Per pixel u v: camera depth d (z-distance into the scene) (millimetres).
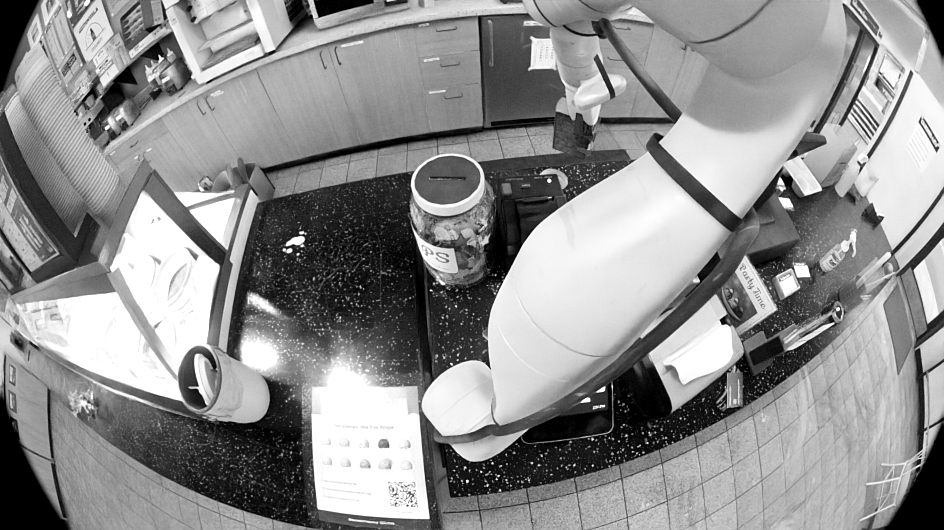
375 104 1816
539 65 1741
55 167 223
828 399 960
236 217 763
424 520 443
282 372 601
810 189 806
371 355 626
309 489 463
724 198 113
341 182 2018
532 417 200
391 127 1981
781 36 59
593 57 410
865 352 1002
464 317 701
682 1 72
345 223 808
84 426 822
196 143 1661
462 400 309
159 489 831
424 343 843
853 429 741
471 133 2195
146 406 501
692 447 1070
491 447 268
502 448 284
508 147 2102
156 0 984
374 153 2145
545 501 1037
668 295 137
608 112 2070
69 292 302
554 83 1856
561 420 553
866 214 778
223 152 1804
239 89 1471
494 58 1679
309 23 1570
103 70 990
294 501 444
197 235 584
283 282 722
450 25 1472
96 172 298
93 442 784
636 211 140
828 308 588
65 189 268
